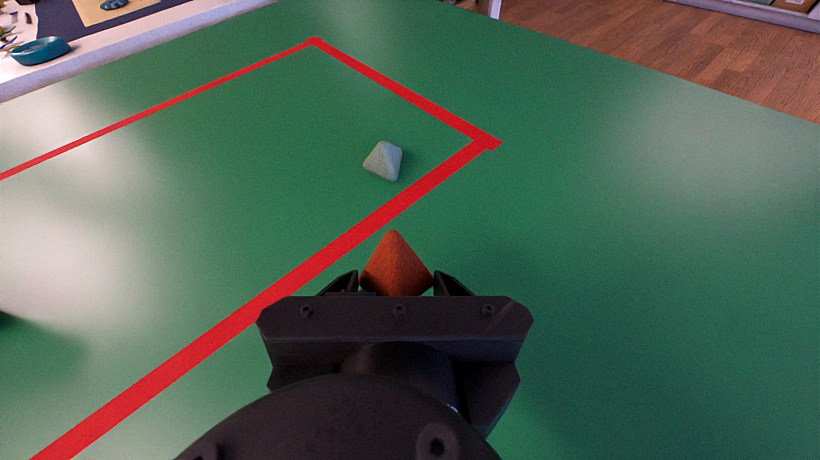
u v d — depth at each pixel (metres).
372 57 0.521
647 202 0.289
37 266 0.309
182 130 0.437
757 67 1.865
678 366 0.206
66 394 0.230
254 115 0.444
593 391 0.202
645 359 0.210
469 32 0.547
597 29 2.347
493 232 0.285
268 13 0.704
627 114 0.370
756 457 0.174
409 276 0.174
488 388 0.119
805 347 0.205
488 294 0.249
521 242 0.275
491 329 0.108
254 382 0.224
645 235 0.268
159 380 0.230
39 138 0.461
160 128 0.446
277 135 0.408
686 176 0.304
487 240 0.280
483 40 0.523
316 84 0.482
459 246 0.279
